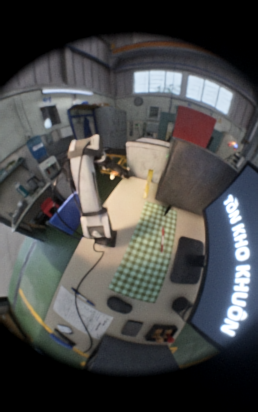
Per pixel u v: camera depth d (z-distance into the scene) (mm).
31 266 516
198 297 89
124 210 439
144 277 242
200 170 218
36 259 634
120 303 154
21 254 551
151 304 161
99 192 1545
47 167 775
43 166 703
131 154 488
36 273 482
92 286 207
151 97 1011
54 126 648
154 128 1924
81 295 168
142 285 220
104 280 231
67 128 862
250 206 61
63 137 912
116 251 312
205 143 313
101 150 193
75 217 478
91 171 169
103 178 1835
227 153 1076
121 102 1350
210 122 181
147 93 922
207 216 249
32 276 411
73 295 160
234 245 85
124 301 175
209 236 200
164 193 397
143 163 513
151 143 411
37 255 683
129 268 267
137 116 1720
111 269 263
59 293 145
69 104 538
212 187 233
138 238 347
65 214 401
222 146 1054
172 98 820
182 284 199
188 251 280
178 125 319
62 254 810
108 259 289
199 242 297
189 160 214
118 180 1768
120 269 264
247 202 72
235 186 118
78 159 142
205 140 298
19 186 492
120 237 351
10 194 401
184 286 191
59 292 148
